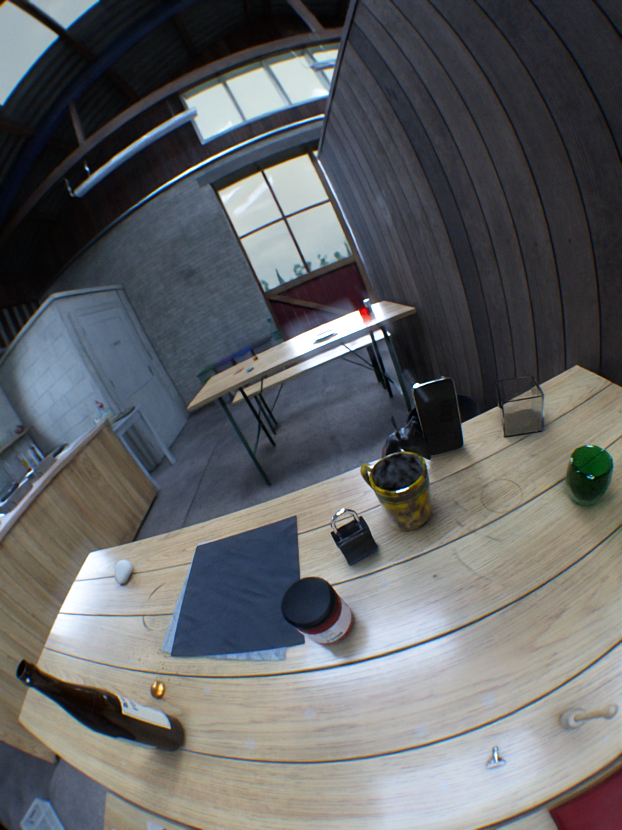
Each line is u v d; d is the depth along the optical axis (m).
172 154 2.811
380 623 0.288
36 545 1.105
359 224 1.791
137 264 3.494
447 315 1.208
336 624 0.267
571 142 0.225
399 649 0.251
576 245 0.376
